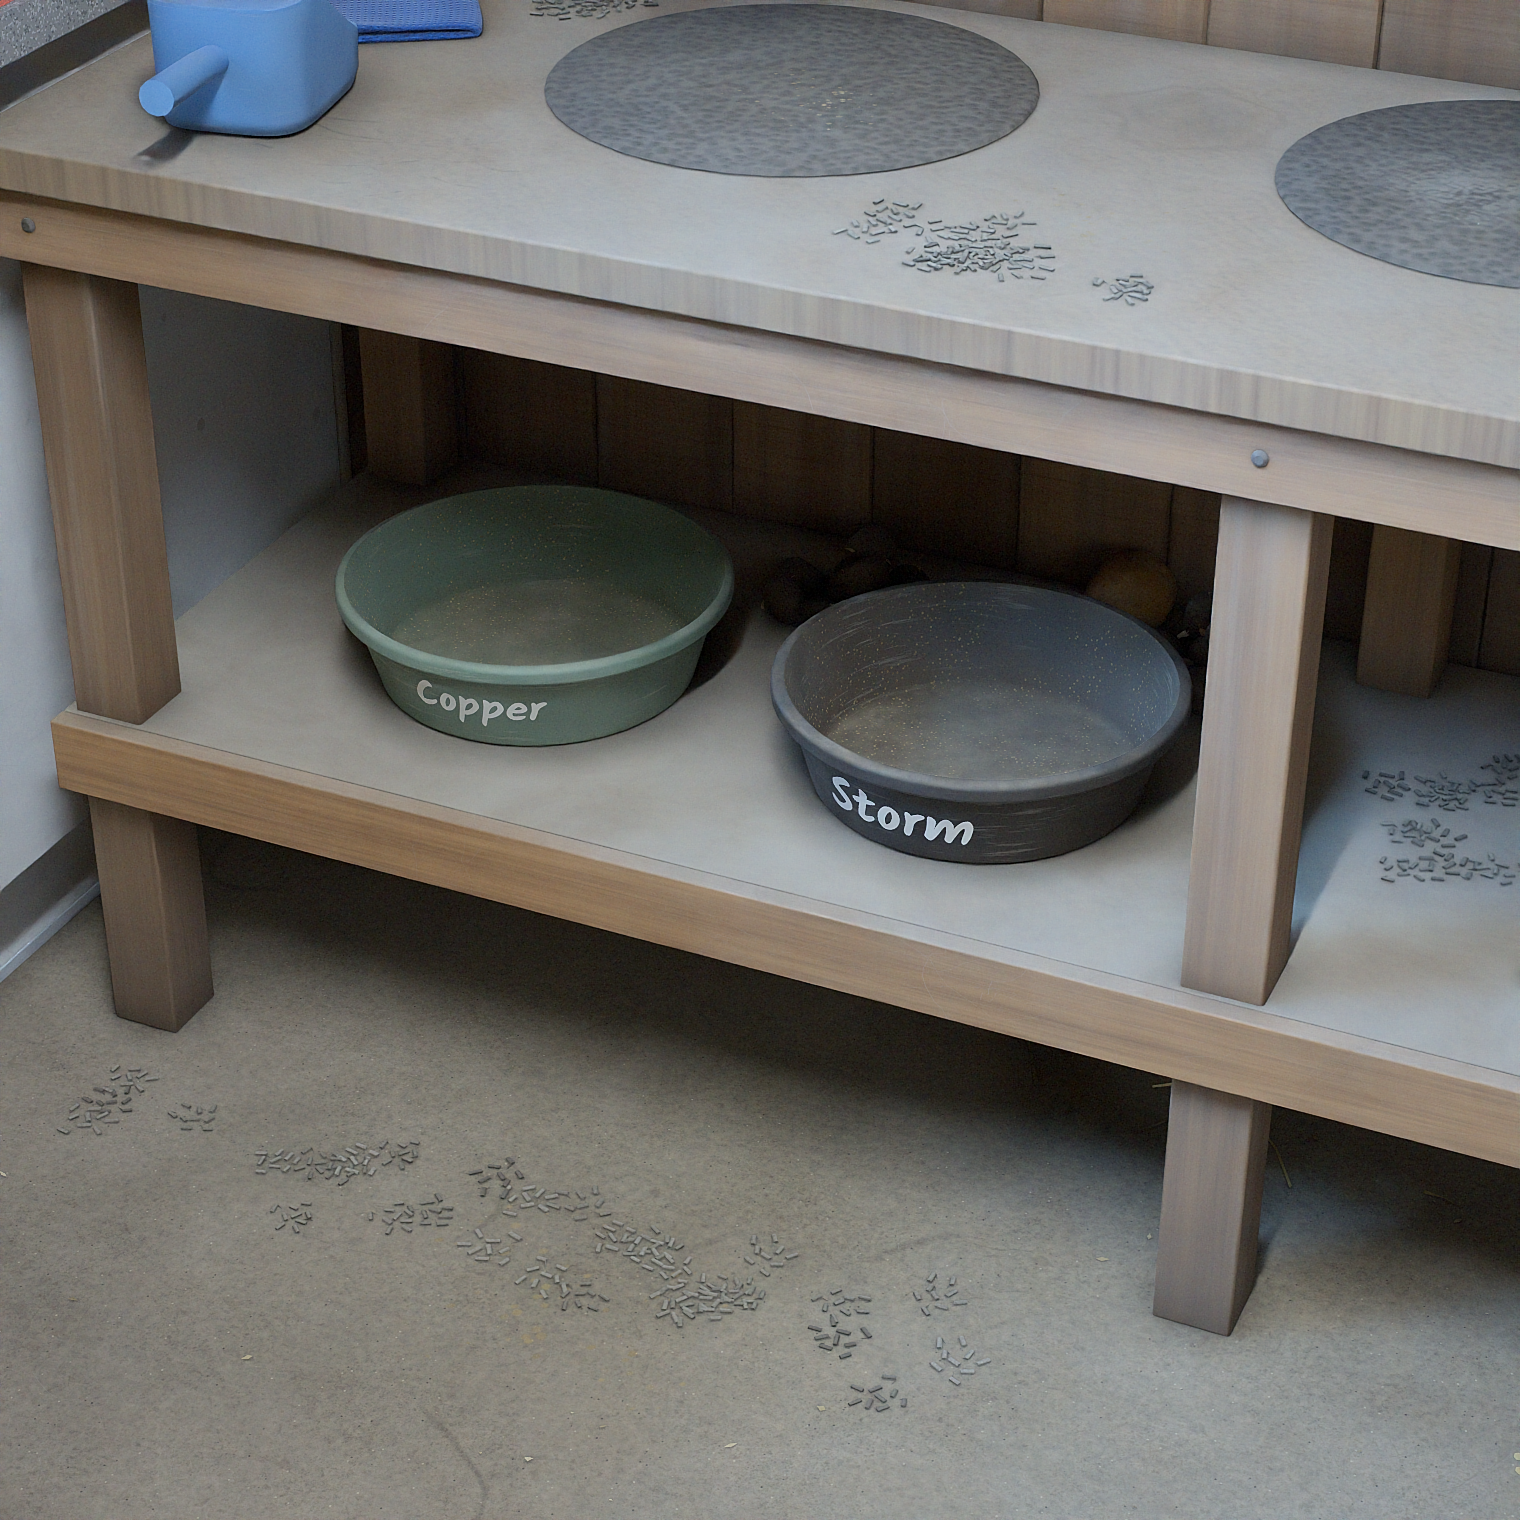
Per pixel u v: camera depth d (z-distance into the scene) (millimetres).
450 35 2622
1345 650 2816
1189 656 2744
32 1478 2396
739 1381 2488
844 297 2180
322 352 3102
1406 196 2327
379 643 2637
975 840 2499
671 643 2636
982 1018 2446
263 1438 2433
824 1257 2613
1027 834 2498
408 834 2600
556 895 2566
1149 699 2635
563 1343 2524
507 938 3000
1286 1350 2520
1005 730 2685
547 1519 2362
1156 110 2488
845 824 2573
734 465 3016
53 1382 2485
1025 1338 2531
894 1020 2891
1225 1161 2447
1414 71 2562
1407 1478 2400
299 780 2628
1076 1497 2382
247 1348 2519
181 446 2906
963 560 2962
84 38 2635
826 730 2671
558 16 2676
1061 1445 2429
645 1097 2794
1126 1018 2389
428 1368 2500
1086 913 2466
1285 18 2585
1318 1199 2678
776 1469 2406
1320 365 2086
